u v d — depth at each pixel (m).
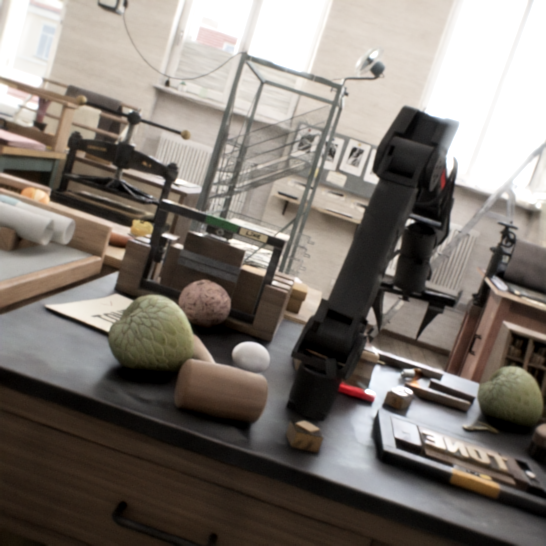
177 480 0.829
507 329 1.412
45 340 0.933
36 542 1.323
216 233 1.305
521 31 6.377
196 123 6.764
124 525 0.801
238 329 1.303
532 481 0.948
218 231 1.312
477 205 6.620
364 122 6.479
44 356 0.876
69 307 1.109
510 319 4.209
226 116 3.953
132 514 0.840
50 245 1.515
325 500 0.804
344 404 1.074
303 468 0.793
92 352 0.945
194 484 0.827
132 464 0.831
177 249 1.316
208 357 0.960
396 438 0.948
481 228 6.646
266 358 1.061
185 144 6.697
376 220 0.992
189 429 0.799
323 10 6.497
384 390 1.225
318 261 6.694
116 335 0.899
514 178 5.911
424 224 1.306
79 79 6.673
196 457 0.812
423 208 1.226
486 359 4.247
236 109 6.713
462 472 0.894
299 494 0.806
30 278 1.214
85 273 1.486
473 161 6.554
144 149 6.846
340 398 1.097
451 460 0.926
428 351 6.766
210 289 1.231
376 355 1.176
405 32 6.338
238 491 0.813
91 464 0.836
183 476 0.827
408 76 6.387
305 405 0.965
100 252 1.559
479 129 6.527
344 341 0.963
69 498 0.845
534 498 0.885
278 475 0.793
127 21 6.557
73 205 3.624
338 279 0.990
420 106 6.549
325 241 6.662
